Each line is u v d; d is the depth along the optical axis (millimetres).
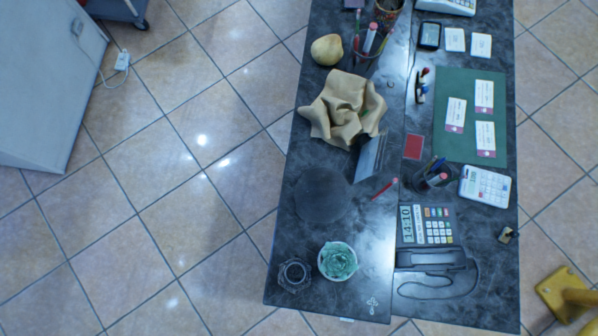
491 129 1019
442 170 993
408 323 1677
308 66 867
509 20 1123
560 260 1740
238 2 2206
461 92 1054
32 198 1890
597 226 1780
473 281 910
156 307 1723
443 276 910
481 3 1143
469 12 1109
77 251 1806
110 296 1742
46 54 1674
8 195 1896
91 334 1696
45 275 1779
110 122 2000
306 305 716
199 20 2176
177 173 1908
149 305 1726
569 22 2111
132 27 2173
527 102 1975
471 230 946
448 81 1065
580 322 1661
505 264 920
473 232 944
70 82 1859
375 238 749
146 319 1709
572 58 2044
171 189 1885
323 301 717
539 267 1733
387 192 776
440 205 933
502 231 936
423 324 1675
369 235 751
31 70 1602
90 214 1857
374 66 810
